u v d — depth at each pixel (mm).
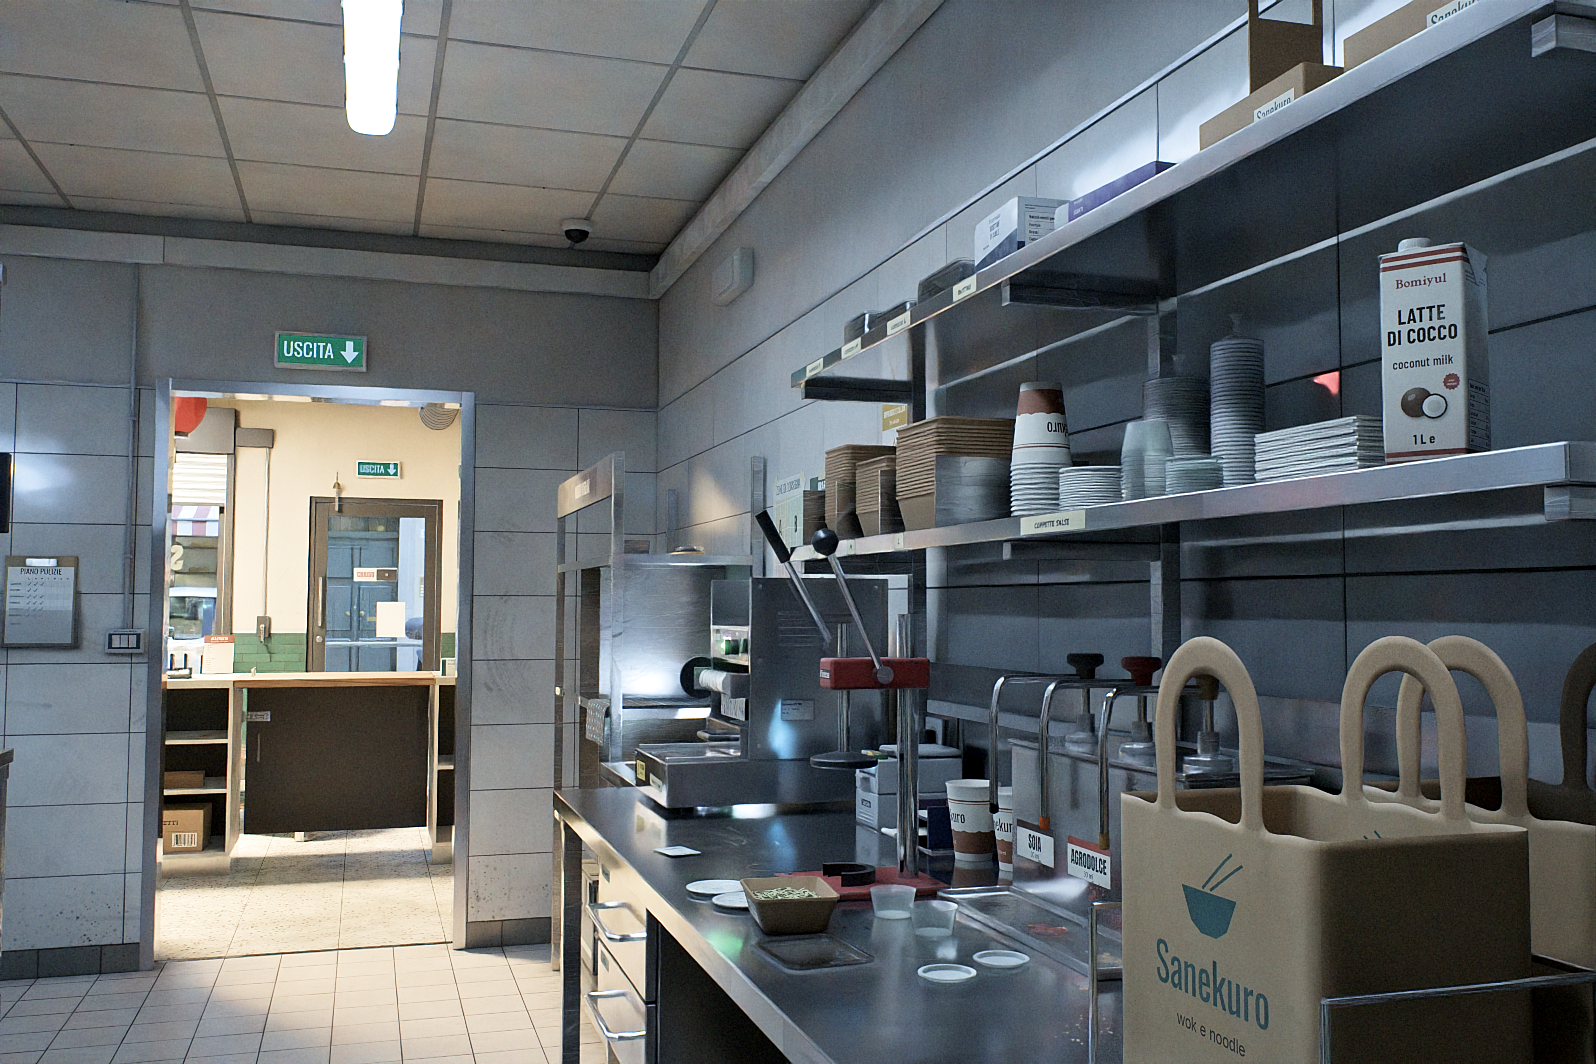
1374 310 1637
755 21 3430
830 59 3626
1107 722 1635
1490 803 1327
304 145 4366
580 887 3085
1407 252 1219
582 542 5567
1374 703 1624
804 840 2460
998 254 2026
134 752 5043
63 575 4996
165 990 4764
